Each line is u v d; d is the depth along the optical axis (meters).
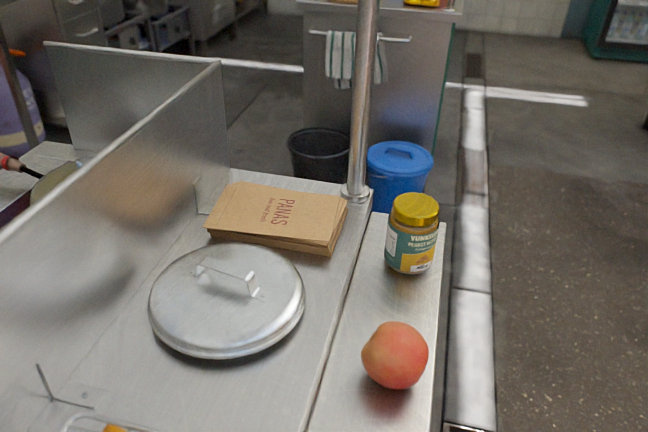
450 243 2.220
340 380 0.652
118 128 1.007
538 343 1.773
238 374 0.614
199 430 0.554
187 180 0.828
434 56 2.167
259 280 0.691
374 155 2.203
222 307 0.649
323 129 2.378
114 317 0.681
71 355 0.604
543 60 4.249
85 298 0.613
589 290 1.996
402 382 0.606
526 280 2.036
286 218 0.827
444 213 2.405
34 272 0.522
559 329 1.828
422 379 0.656
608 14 4.040
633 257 2.167
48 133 2.992
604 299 1.957
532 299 1.949
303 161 2.186
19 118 2.552
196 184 0.856
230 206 0.851
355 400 0.629
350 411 0.616
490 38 4.731
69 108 1.009
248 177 0.984
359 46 0.776
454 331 1.810
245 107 3.353
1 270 0.480
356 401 0.628
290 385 0.603
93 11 2.689
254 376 0.612
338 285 0.744
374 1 0.736
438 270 0.829
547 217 2.396
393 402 0.627
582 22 4.663
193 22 3.914
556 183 2.647
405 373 0.598
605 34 4.122
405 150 2.167
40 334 0.546
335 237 0.823
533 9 4.701
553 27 4.743
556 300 1.947
